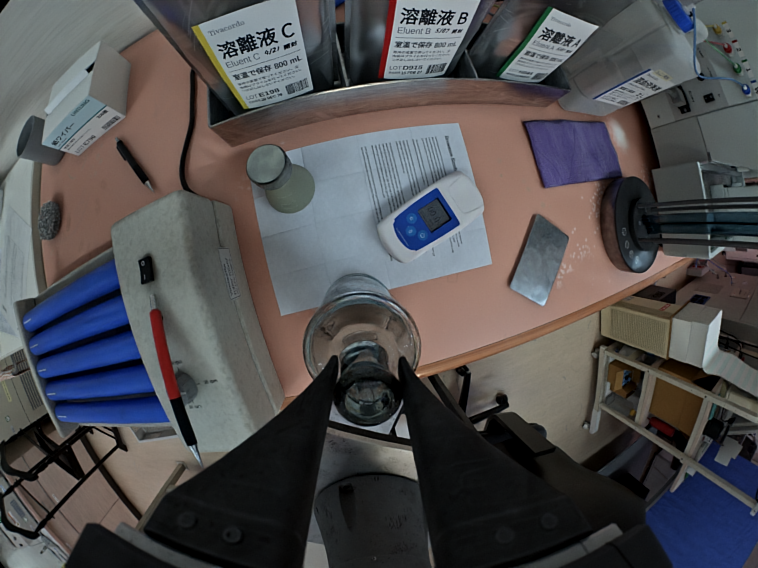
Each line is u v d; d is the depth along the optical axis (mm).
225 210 236
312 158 267
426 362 314
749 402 327
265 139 257
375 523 325
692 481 653
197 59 127
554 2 113
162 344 154
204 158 248
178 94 227
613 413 1143
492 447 66
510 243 309
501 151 293
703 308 697
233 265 237
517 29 160
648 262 313
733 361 495
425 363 314
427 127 278
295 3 109
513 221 306
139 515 1073
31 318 146
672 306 886
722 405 433
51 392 161
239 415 185
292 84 198
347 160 272
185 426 146
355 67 219
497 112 285
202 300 172
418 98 251
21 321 139
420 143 280
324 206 276
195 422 180
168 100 225
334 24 156
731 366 486
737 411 348
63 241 218
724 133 141
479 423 1276
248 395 201
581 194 315
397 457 419
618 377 1114
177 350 171
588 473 493
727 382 533
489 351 323
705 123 170
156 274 162
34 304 171
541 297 319
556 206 312
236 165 256
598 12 108
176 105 229
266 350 272
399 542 295
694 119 188
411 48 180
